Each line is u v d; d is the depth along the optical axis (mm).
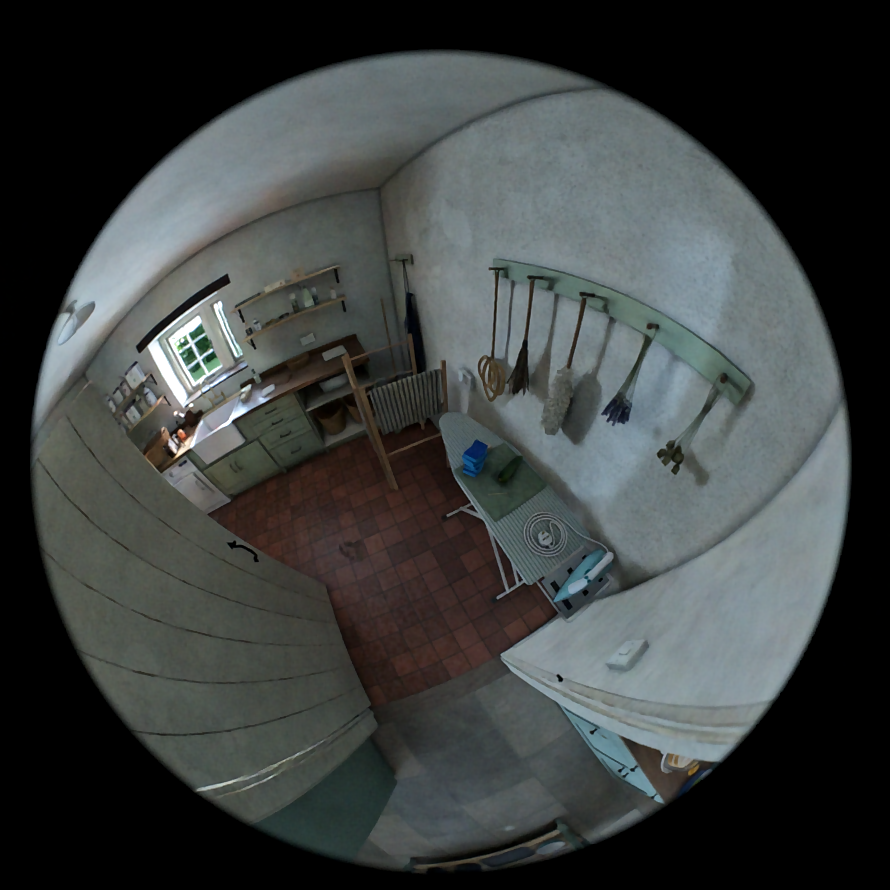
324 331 2052
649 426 546
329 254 1501
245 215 669
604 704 226
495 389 1296
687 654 163
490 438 1249
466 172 528
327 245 1424
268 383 1888
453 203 736
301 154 289
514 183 434
